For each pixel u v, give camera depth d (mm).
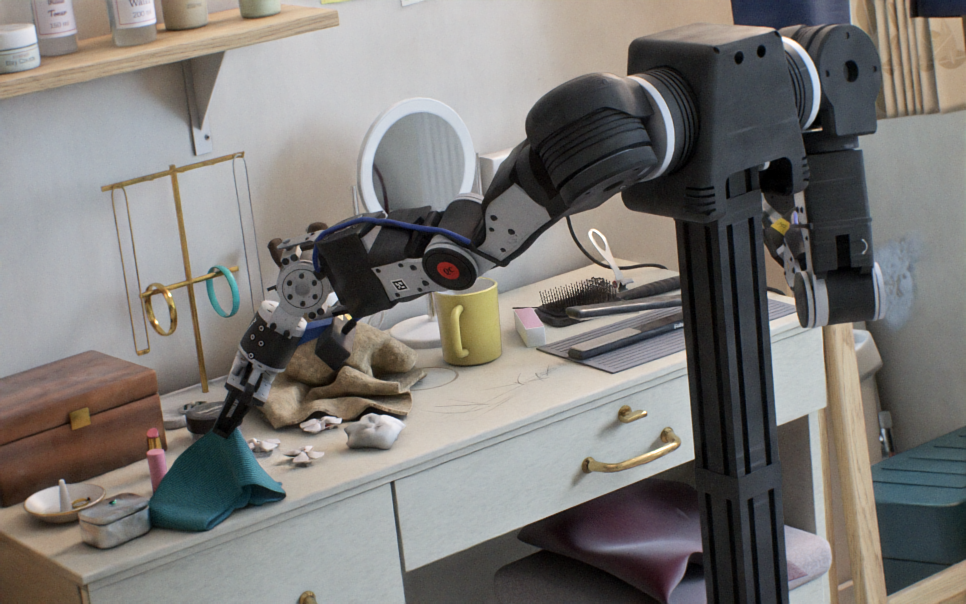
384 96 2950
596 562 2818
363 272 2257
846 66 2209
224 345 2862
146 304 2755
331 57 2890
